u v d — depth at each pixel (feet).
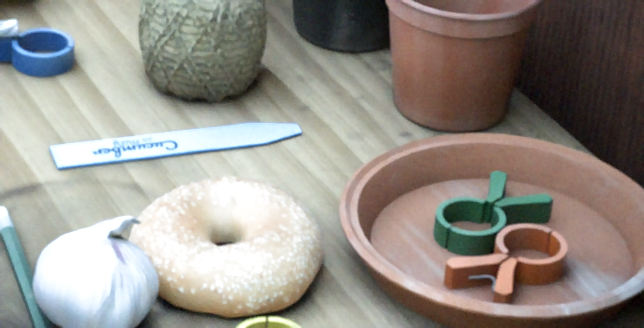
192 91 3.194
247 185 2.837
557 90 3.418
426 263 2.829
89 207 2.929
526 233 2.864
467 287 2.780
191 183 2.857
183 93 3.203
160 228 2.736
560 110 3.421
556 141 3.192
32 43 3.330
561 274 2.816
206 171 3.040
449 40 3.076
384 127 3.195
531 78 3.489
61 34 3.318
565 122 3.414
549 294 2.781
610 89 3.268
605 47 3.258
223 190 2.835
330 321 2.718
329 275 2.815
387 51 3.426
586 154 3.013
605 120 3.299
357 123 3.200
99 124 3.143
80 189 2.971
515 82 3.541
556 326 2.690
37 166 3.020
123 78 3.279
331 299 2.764
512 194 3.009
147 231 2.739
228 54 3.158
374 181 2.933
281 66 3.353
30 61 3.250
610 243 2.907
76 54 3.341
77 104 3.194
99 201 2.945
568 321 2.686
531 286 2.796
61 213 2.910
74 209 2.921
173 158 3.067
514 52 3.132
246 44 3.170
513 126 3.226
